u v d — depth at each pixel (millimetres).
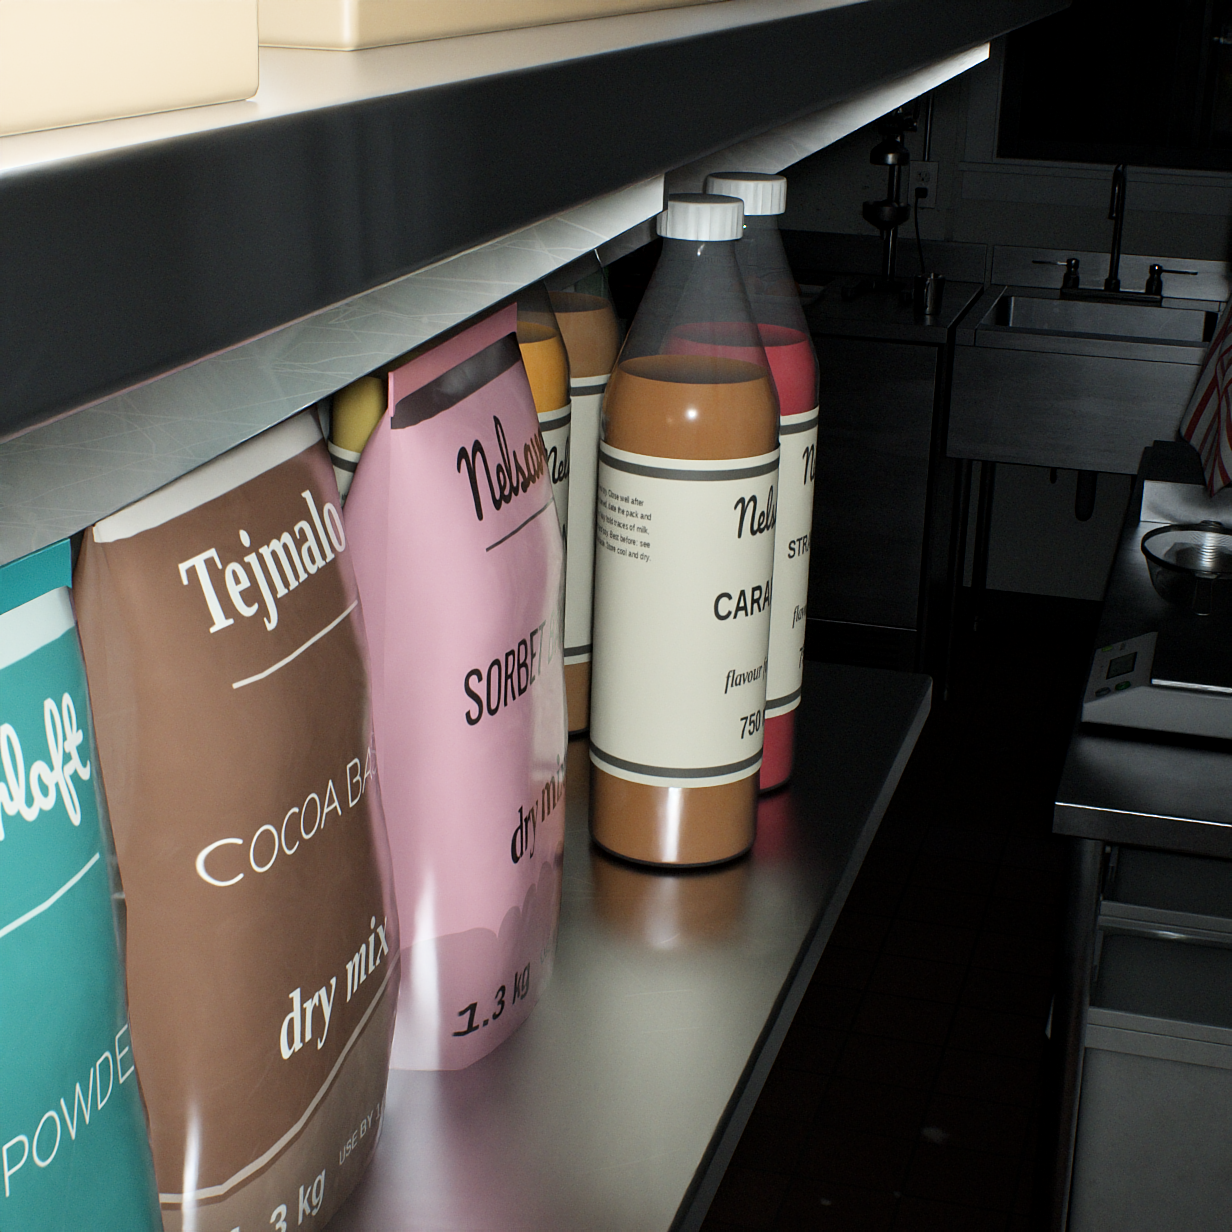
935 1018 3931
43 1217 481
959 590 5417
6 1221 468
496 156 289
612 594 928
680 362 940
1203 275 5690
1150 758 2592
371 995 702
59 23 200
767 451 916
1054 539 5991
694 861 950
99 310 192
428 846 752
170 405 533
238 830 618
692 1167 729
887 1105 3640
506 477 771
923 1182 3424
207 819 612
